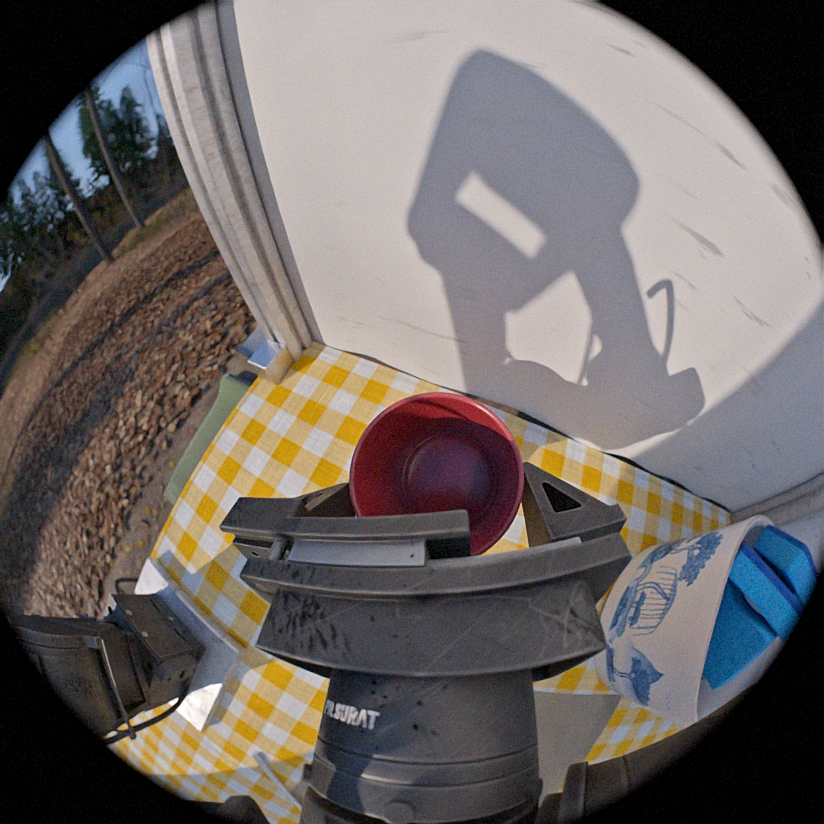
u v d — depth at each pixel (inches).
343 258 8.30
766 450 3.94
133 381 55.40
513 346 8.40
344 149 4.81
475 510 7.44
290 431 11.04
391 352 11.68
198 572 7.84
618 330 5.81
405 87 2.95
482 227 5.44
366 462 5.42
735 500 6.72
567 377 8.30
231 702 4.95
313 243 7.96
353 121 4.02
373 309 9.93
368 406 11.56
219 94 2.83
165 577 7.08
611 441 9.22
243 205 6.46
